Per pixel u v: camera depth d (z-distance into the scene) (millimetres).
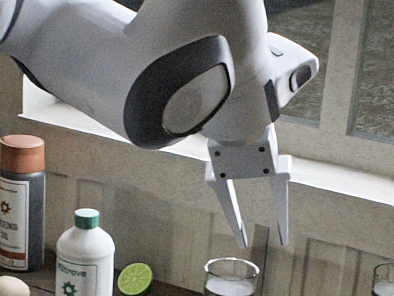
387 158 1480
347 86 1466
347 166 1509
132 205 1594
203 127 970
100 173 1569
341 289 1491
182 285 1605
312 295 1517
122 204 1590
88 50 863
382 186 1443
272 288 1541
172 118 860
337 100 1479
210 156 1020
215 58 860
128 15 882
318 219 1446
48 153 1596
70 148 1576
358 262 1468
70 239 1261
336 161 1513
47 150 1595
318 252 1490
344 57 1454
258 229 1502
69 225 1651
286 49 1000
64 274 1271
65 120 1579
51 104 1652
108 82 849
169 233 1583
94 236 1264
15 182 1498
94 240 1262
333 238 1446
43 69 897
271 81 945
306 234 1462
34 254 1555
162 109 845
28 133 1599
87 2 892
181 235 1575
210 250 1563
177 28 845
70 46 874
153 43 841
